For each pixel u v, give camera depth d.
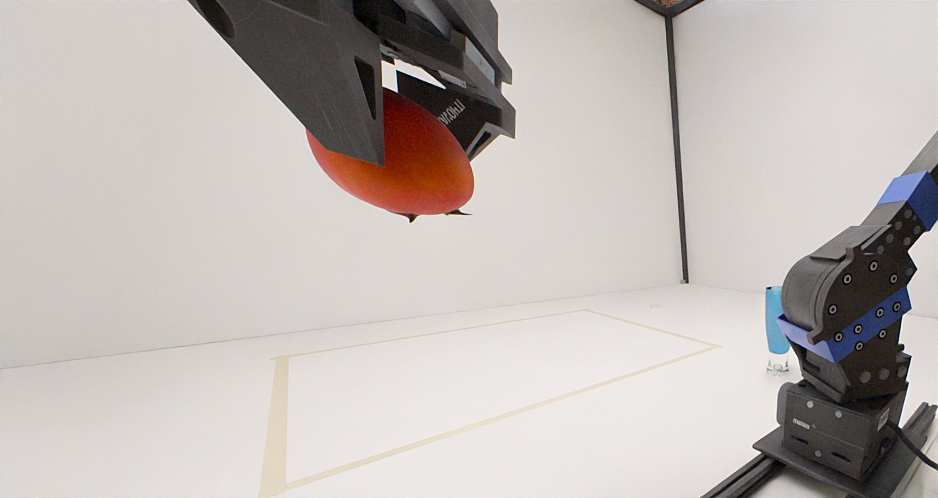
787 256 1.263
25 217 0.563
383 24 0.131
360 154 0.138
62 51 0.549
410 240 0.908
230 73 0.658
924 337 0.828
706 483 0.337
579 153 1.149
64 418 0.436
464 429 0.422
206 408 0.464
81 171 0.585
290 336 0.775
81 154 0.581
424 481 0.335
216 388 0.522
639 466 0.360
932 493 0.332
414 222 0.903
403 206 0.160
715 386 0.550
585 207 1.213
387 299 0.907
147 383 0.535
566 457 0.373
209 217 0.685
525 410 0.469
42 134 0.555
